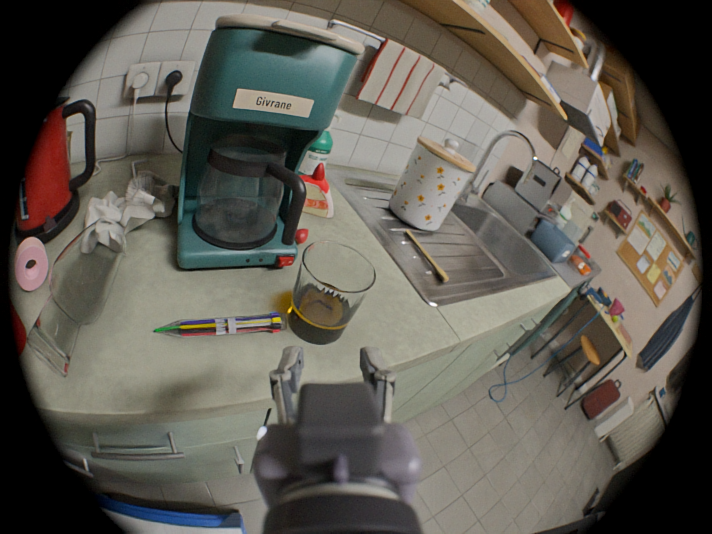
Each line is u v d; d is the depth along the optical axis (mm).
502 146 1050
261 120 241
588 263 1359
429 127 842
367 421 64
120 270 278
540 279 772
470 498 968
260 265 391
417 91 663
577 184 1460
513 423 1412
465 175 582
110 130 399
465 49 647
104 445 220
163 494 579
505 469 1136
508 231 1048
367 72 592
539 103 827
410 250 585
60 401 125
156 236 347
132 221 305
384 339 374
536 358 2002
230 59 180
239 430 334
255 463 69
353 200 650
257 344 298
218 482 737
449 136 903
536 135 1099
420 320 428
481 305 526
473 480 1056
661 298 1181
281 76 214
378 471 65
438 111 804
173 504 569
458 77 721
